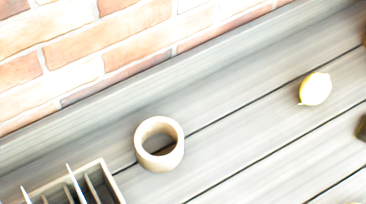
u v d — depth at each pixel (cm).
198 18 105.3
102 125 111.0
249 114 115.4
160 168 105.5
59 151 108.6
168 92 115.7
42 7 81.0
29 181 105.0
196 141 111.4
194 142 111.2
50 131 102.4
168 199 104.5
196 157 109.5
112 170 107.1
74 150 108.9
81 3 84.8
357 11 132.1
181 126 113.0
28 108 97.2
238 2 108.7
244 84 119.3
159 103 115.7
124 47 99.3
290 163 109.9
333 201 106.1
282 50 124.7
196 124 113.5
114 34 94.9
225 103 116.5
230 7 108.5
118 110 110.1
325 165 110.0
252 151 110.8
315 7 123.3
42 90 95.6
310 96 113.3
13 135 98.8
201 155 109.8
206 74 118.9
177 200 104.5
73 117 103.1
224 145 111.2
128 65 104.2
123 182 105.9
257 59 123.0
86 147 109.4
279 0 116.8
